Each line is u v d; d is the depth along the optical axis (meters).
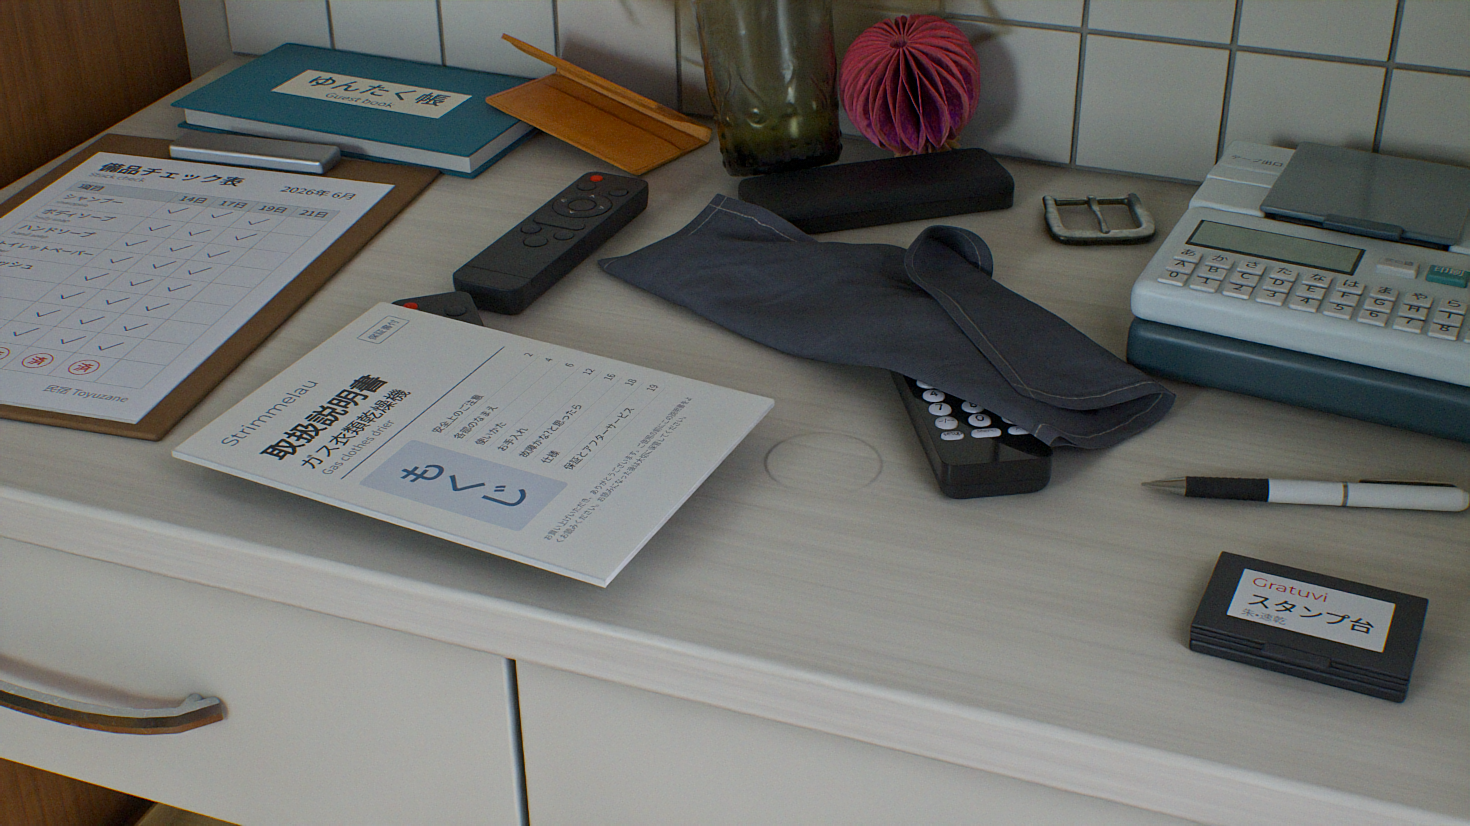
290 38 1.242
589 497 0.758
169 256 0.987
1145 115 1.058
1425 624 0.713
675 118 1.097
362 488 0.764
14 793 1.158
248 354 0.900
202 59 1.288
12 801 1.158
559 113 1.126
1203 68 1.033
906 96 1.037
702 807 0.760
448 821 0.820
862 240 1.010
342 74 1.188
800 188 1.021
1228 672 0.689
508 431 0.801
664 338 0.915
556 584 0.740
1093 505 0.786
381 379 0.839
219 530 0.774
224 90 1.165
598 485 0.765
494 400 0.823
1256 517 0.777
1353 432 0.835
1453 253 0.877
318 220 1.024
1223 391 0.867
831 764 0.723
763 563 0.751
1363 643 0.681
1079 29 1.051
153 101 1.260
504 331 0.923
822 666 0.694
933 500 0.790
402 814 0.829
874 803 0.725
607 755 0.765
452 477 0.770
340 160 1.100
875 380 0.878
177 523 0.779
